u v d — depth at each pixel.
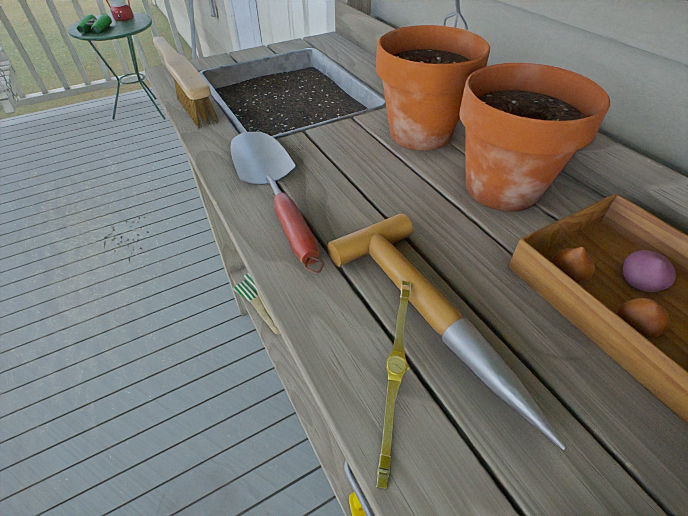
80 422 1.216
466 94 0.460
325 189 0.563
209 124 0.694
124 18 2.229
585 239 0.483
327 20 1.178
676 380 0.328
